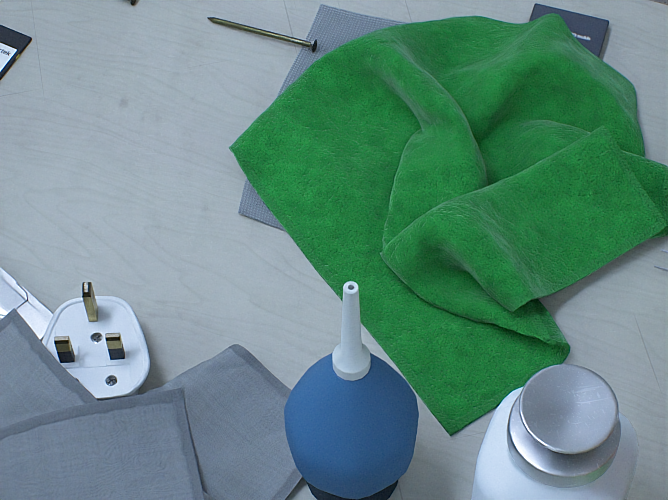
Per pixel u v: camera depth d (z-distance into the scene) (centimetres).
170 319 78.5
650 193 80.9
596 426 63.1
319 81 84.1
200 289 79.4
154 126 84.5
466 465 74.3
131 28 87.9
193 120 84.7
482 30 87.1
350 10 88.4
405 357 76.9
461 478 74.0
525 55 82.9
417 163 80.7
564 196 79.7
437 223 76.9
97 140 84.1
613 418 63.1
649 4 88.4
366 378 65.7
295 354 77.4
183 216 81.6
